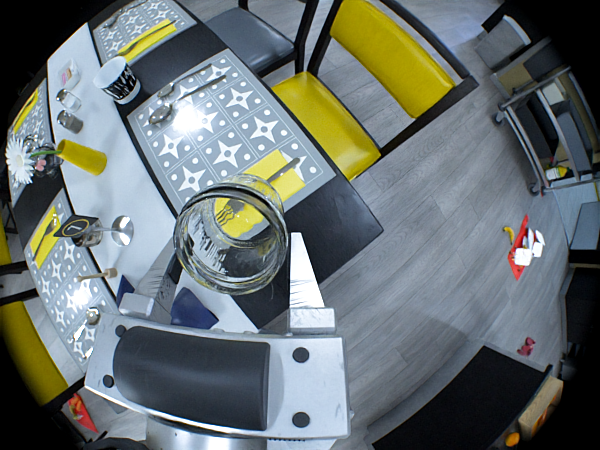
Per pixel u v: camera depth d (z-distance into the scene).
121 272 0.374
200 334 0.084
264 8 1.226
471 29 1.444
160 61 0.402
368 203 1.203
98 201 0.376
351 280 1.175
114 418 0.968
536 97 1.013
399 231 1.212
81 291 0.356
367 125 1.229
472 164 1.292
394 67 0.488
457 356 1.171
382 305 1.183
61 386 0.387
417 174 1.241
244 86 0.411
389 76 0.521
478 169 1.296
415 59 0.423
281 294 0.403
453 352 1.214
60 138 0.366
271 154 0.406
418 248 1.218
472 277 1.249
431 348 1.200
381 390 1.159
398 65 0.474
